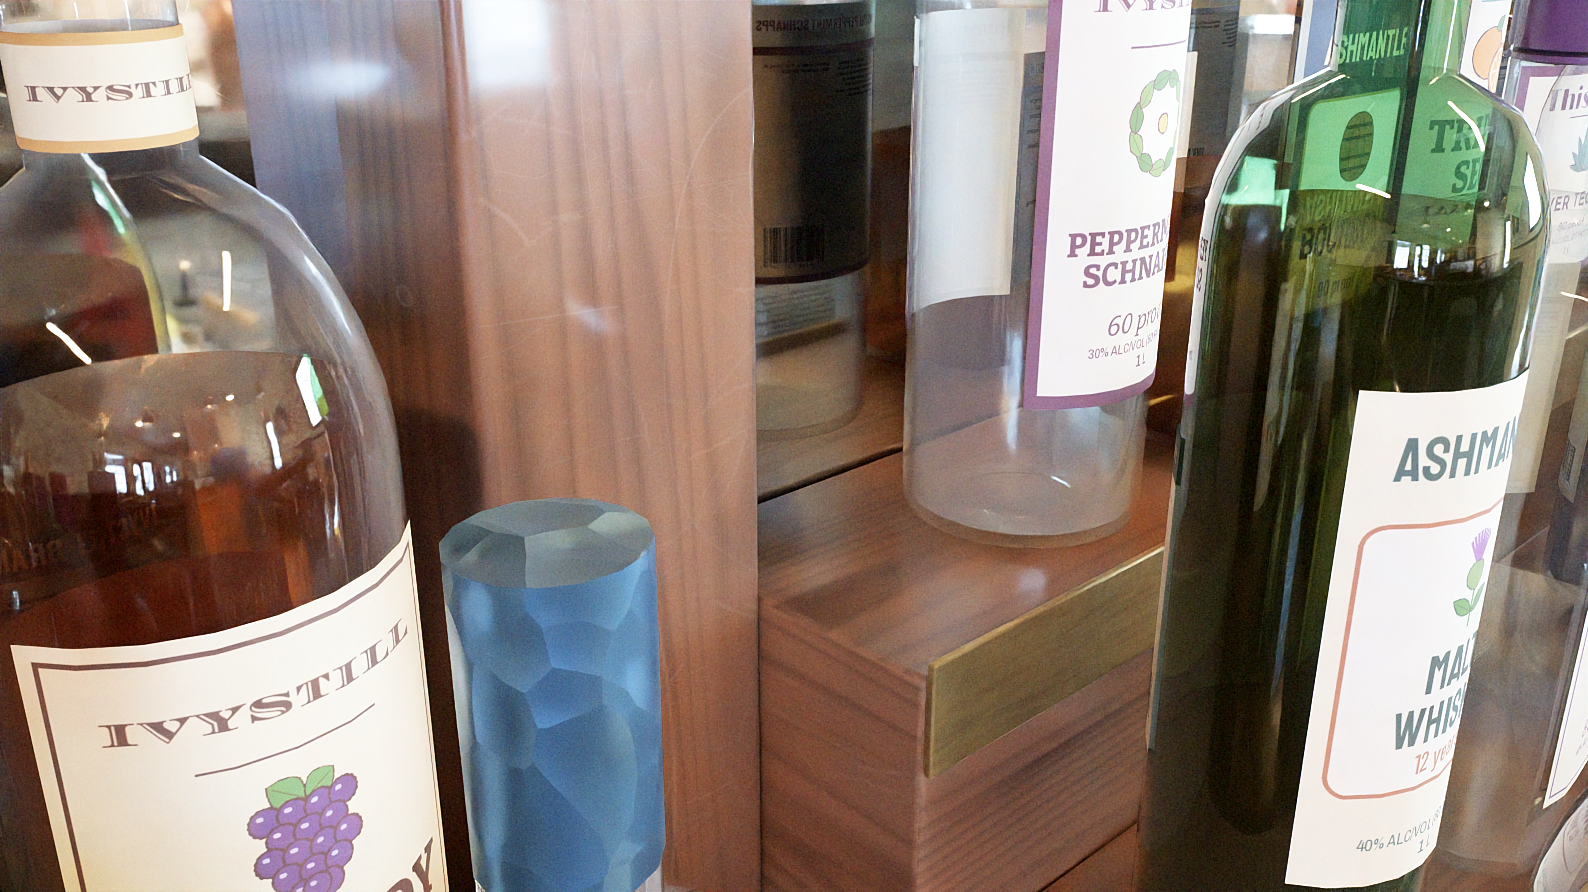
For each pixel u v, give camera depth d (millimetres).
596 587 192
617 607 195
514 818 203
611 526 207
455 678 202
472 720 201
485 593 191
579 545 201
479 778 204
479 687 197
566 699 196
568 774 200
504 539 203
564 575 192
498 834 206
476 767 204
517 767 199
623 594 195
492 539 203
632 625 199
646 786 210
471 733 202
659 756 215
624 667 199
